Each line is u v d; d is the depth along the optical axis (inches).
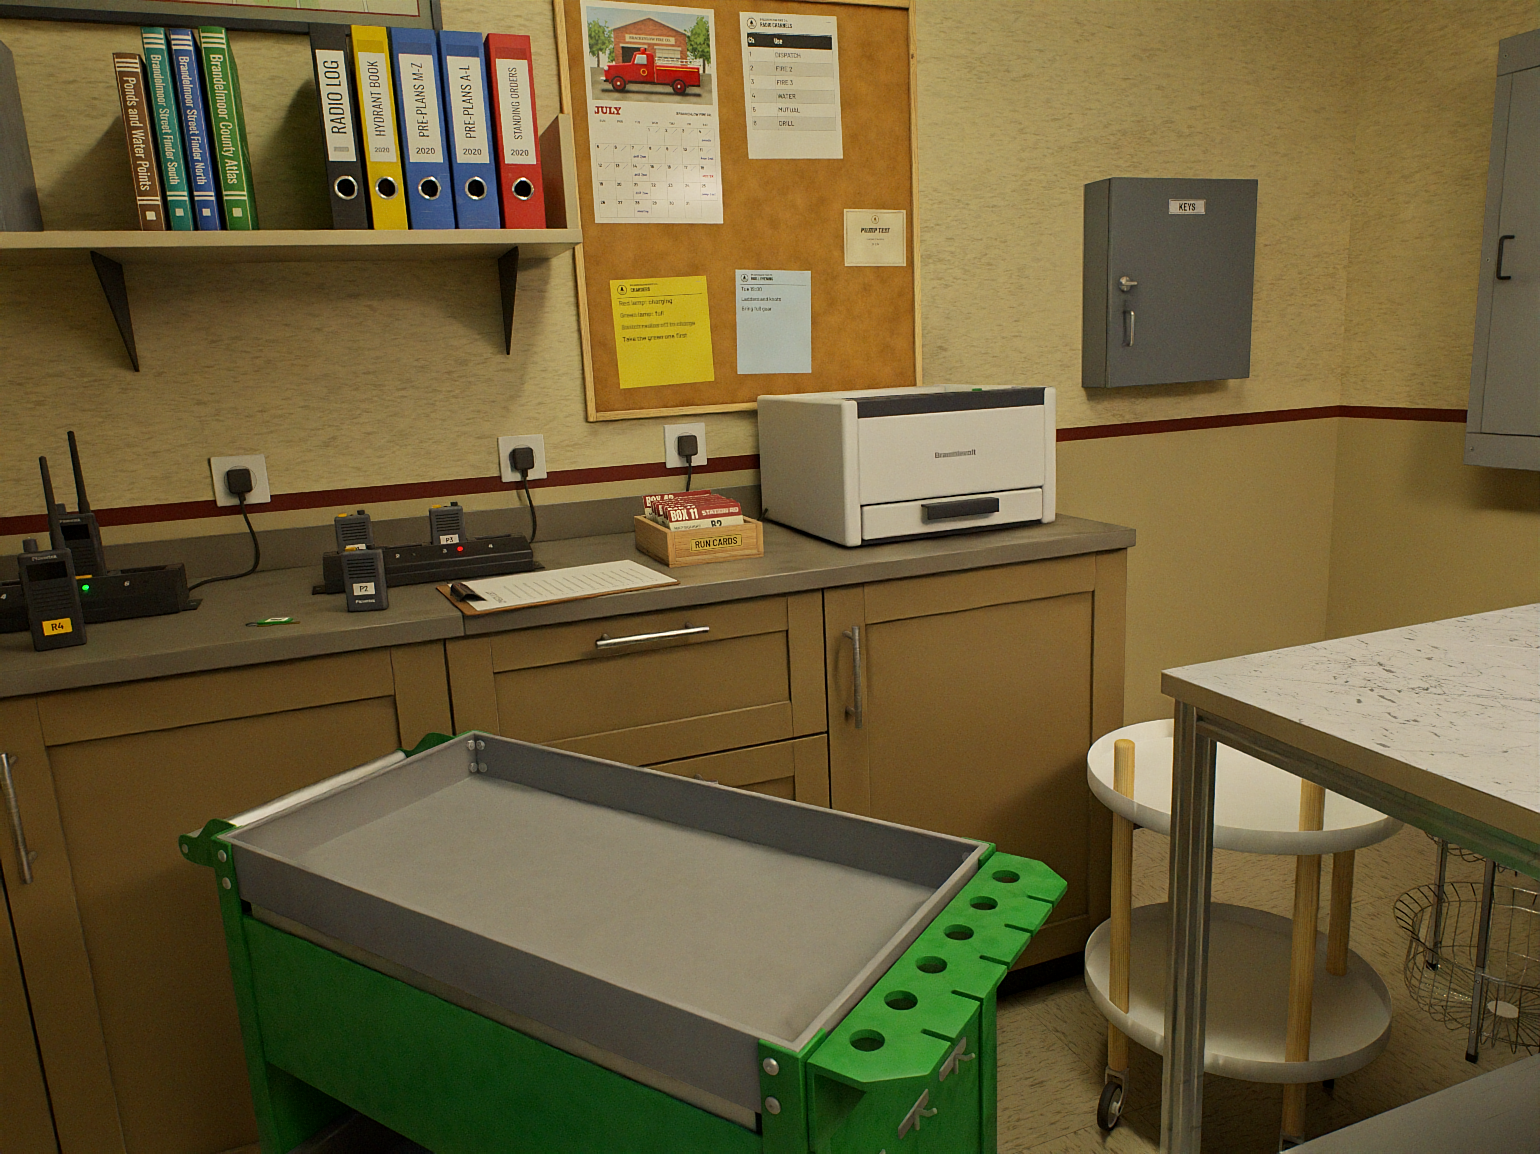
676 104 78.39
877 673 69.56
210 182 61.10
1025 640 73.39
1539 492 90.54
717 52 78.84
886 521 71.06
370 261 73.25
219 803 56.31
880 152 84.82
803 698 67.54
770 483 82.04
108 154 66.78
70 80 65.43
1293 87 98.92
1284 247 101.78
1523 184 84.56
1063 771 76.60
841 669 68.17
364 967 38.60
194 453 71.38
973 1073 39.20
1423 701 39.95
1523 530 92.16
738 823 45.05
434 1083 37.50
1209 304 94.92
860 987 30.81
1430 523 100.10
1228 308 95.76
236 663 54.40
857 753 69.69
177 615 61.07
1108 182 89.61
